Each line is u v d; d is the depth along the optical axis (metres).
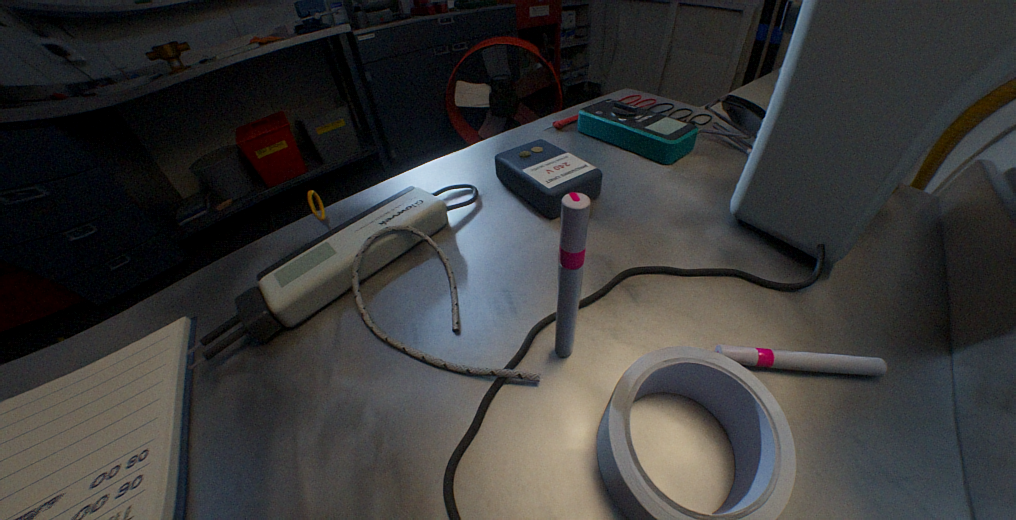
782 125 0.238
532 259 0.308
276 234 0.369
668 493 0.161
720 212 0.345
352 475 0.177
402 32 1.656
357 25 1.521
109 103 0.974
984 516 0.129
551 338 0.243
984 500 0.132
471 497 0.168
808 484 0.151
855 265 0.270
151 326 0.268
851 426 0.169
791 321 0.234
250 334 0.237
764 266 0.280
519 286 0.284
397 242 0.309
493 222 0.355
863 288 0.249
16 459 0.171
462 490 0.171
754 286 0.264
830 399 0.184
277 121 1.649
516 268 0.301
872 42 0.162
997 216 0.232
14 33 1.081
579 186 0.344
